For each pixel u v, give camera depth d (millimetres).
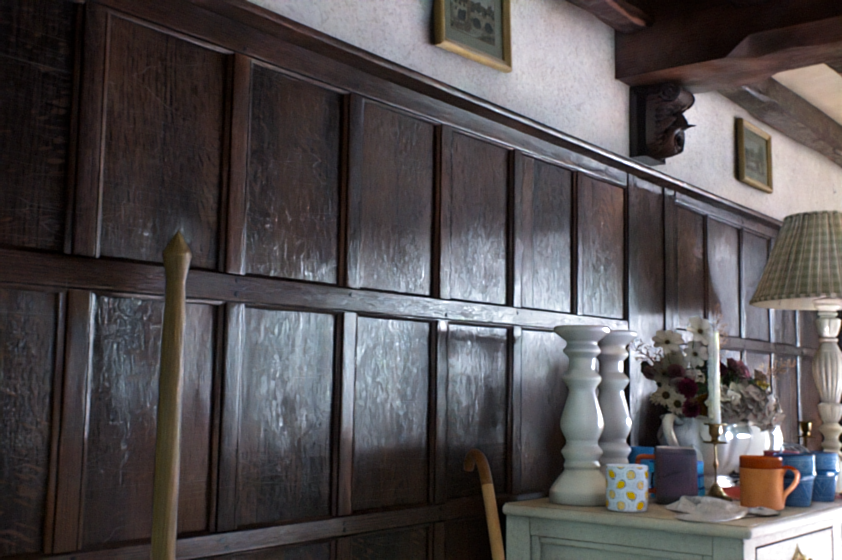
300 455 1741
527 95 2419
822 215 3024
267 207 1713
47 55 1409
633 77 2763
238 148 1656
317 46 1782
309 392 1766
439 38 2111
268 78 1733
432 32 2137
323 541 1763
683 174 3097
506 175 2293
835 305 3066
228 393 1610
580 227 2523
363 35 1962
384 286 1938
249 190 1683
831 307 3069
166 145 1556
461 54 2180
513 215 2293
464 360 2133
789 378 3672
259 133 1708
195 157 1601
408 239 2003
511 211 2290
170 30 1565
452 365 2096
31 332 1364
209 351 1599
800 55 2581
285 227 1744
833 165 4291
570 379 2112
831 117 3912
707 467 2465
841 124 4004
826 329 3068
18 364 1348
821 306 3077
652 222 2854
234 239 1638
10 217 1353
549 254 2424
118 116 1492
